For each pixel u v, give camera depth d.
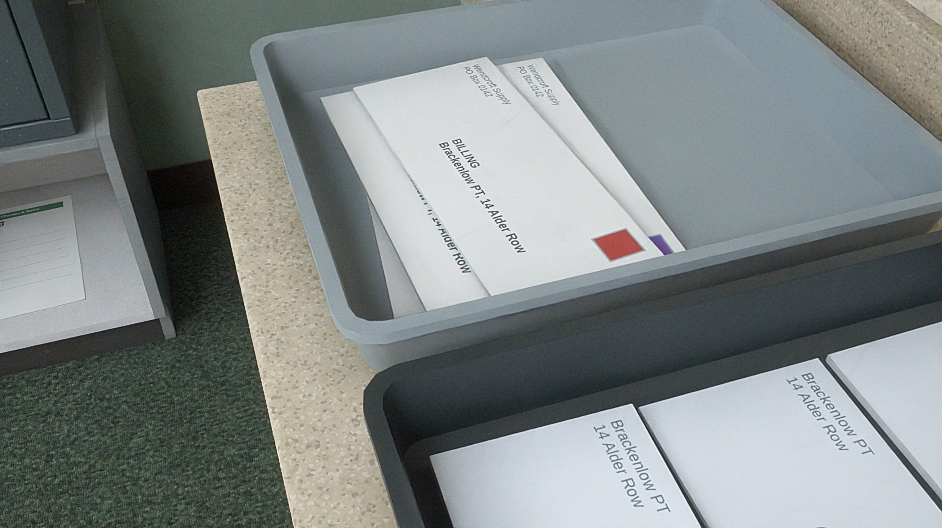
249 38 1.659
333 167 0.622
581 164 0.603
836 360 0.496
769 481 0.443
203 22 1.612
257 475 1.391
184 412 1.475
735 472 0.447
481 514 0.422
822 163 0.631
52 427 1.452
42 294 1.494
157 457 1.413
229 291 1.672
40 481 1.381
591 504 0.426
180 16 1.592
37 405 1.482
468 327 0.480
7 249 1.570
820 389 0.484
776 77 0.691
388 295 0.535
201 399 1.494
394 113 0.643
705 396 0.480
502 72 0.694
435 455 0.445
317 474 0.452
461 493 0.430
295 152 0.557
